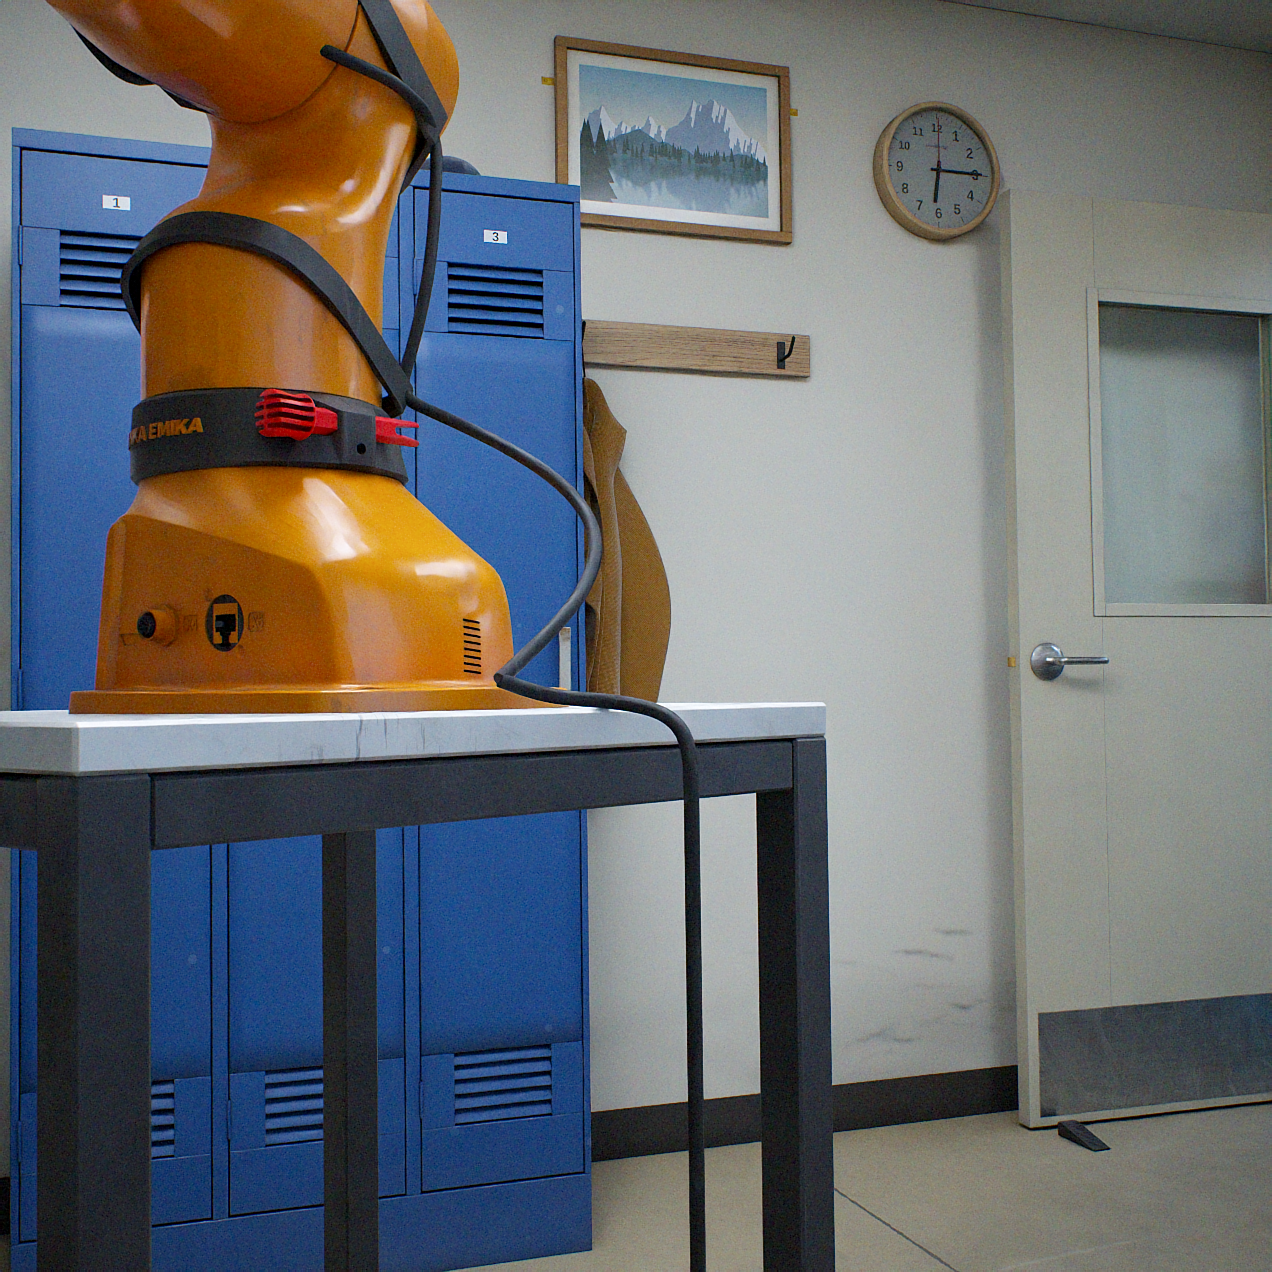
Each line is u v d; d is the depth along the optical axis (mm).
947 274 3422
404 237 2539
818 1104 707
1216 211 3459
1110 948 3303
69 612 2341
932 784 3361
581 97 3133
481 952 2538
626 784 621
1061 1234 2630
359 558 610
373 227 708
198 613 638
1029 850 3251
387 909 2488
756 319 3259
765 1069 712
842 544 3308
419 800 542
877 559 3336
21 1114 2292
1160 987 3338
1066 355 3325
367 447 667
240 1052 2402
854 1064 3272
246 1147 2400
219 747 482
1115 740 3326
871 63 3377
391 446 696
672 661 3165
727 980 3180
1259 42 3689
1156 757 3357
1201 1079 3360
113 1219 451
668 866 3145
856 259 3346
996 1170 2980
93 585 2354
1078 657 3233
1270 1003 3422
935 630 3378
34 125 2784
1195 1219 2694
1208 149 3681
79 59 2815
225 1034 2395
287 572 609
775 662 3244
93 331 2368
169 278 672
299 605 605
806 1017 702
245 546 623
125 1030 456
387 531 634
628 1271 2488
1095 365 3342
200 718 489
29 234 2342
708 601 3198
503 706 616
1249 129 3725
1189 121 3665
